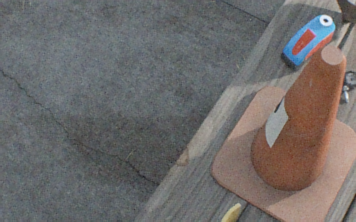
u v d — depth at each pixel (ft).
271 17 5.250
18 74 5.163
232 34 5.179
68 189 4.511
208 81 4.932
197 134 2.467
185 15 5.345
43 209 4.435
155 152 4.620
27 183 4.567
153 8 5.426
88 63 5.149
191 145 2.442
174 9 5.396
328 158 2.308
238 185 2.285
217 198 2.304
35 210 4.435
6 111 4.959
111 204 4.414
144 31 5.285
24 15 5.552
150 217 2.287
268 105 2.467
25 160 4.682
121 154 4.637
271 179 2.219
